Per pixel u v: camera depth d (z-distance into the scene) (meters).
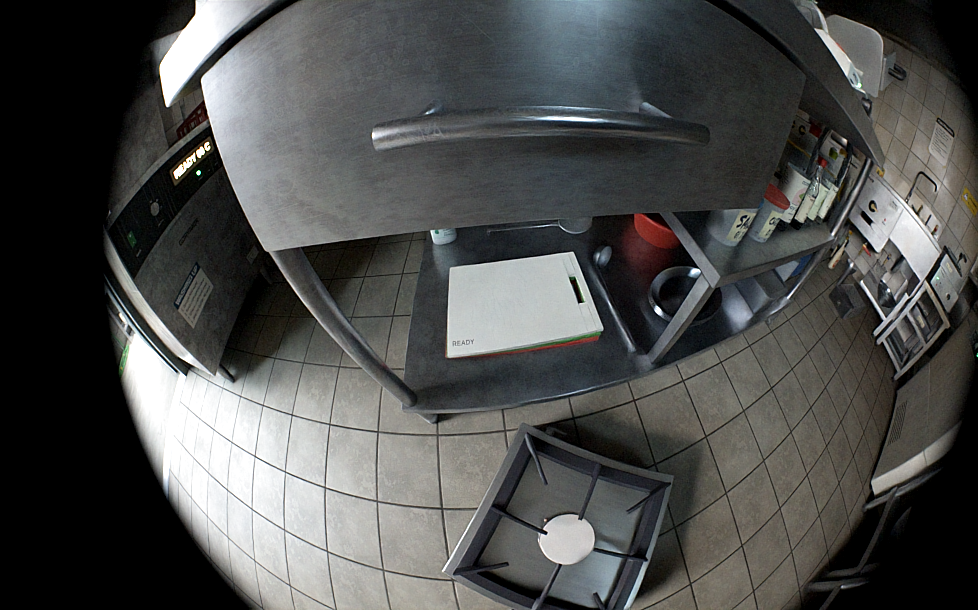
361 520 0.308
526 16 0.098
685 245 0.444
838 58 0.164
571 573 0.259
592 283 0.769
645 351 0.608
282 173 0.104
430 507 0.400
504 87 0.120
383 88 0.102
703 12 0.101
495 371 0.553
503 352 0.577
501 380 0.539
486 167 0.147
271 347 0.566
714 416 0.599
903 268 0.527
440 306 0.667
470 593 0.241
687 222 0.457
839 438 0.369
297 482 0.293
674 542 0.339
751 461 0.460
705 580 0.221
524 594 0.209
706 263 0.389
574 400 0.665
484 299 0.656
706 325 0.664
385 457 0.466
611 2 0.098
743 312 0.696
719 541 0.303
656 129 0.106
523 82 0.120
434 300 0.679
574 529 0.329
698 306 0.425
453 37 0.097
